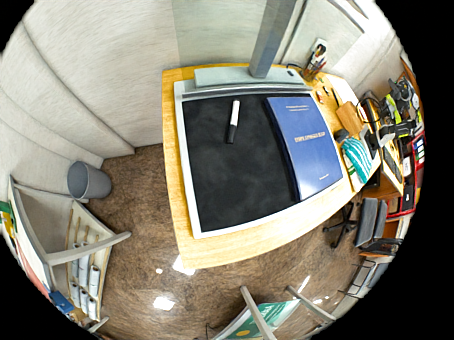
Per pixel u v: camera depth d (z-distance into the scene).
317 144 0.313
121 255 0.773
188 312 0.550
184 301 0.618
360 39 0.213
